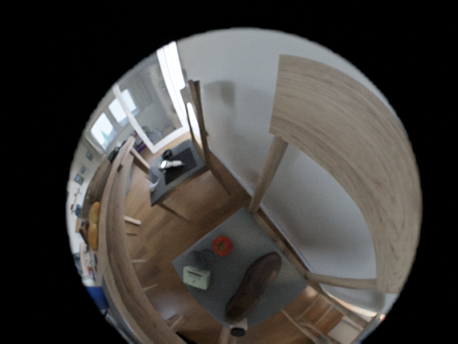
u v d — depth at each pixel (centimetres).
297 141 9.8
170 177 42.5
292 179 35.2
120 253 11.2
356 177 6.1
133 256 63.9
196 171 43.8
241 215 35.5
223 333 19.9
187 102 27.3
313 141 8.1
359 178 5.8
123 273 8.5
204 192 90.9
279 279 27.4
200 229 79.0
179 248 72.8
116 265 6.9
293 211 47.3
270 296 25.1
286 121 8.5
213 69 13.0
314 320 39.2
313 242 44.0
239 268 29.3
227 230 33.8
